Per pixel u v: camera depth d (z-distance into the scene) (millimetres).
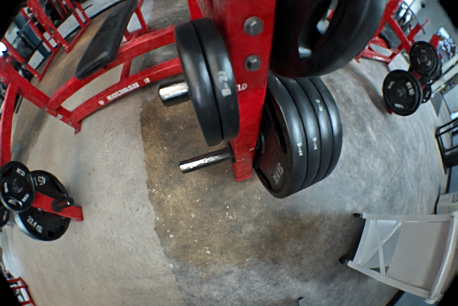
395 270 212
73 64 1077
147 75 737
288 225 651
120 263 555
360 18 58
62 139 762
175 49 988
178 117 805
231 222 657
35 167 670
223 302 523
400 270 187
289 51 183
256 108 313
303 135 277
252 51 192
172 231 636
